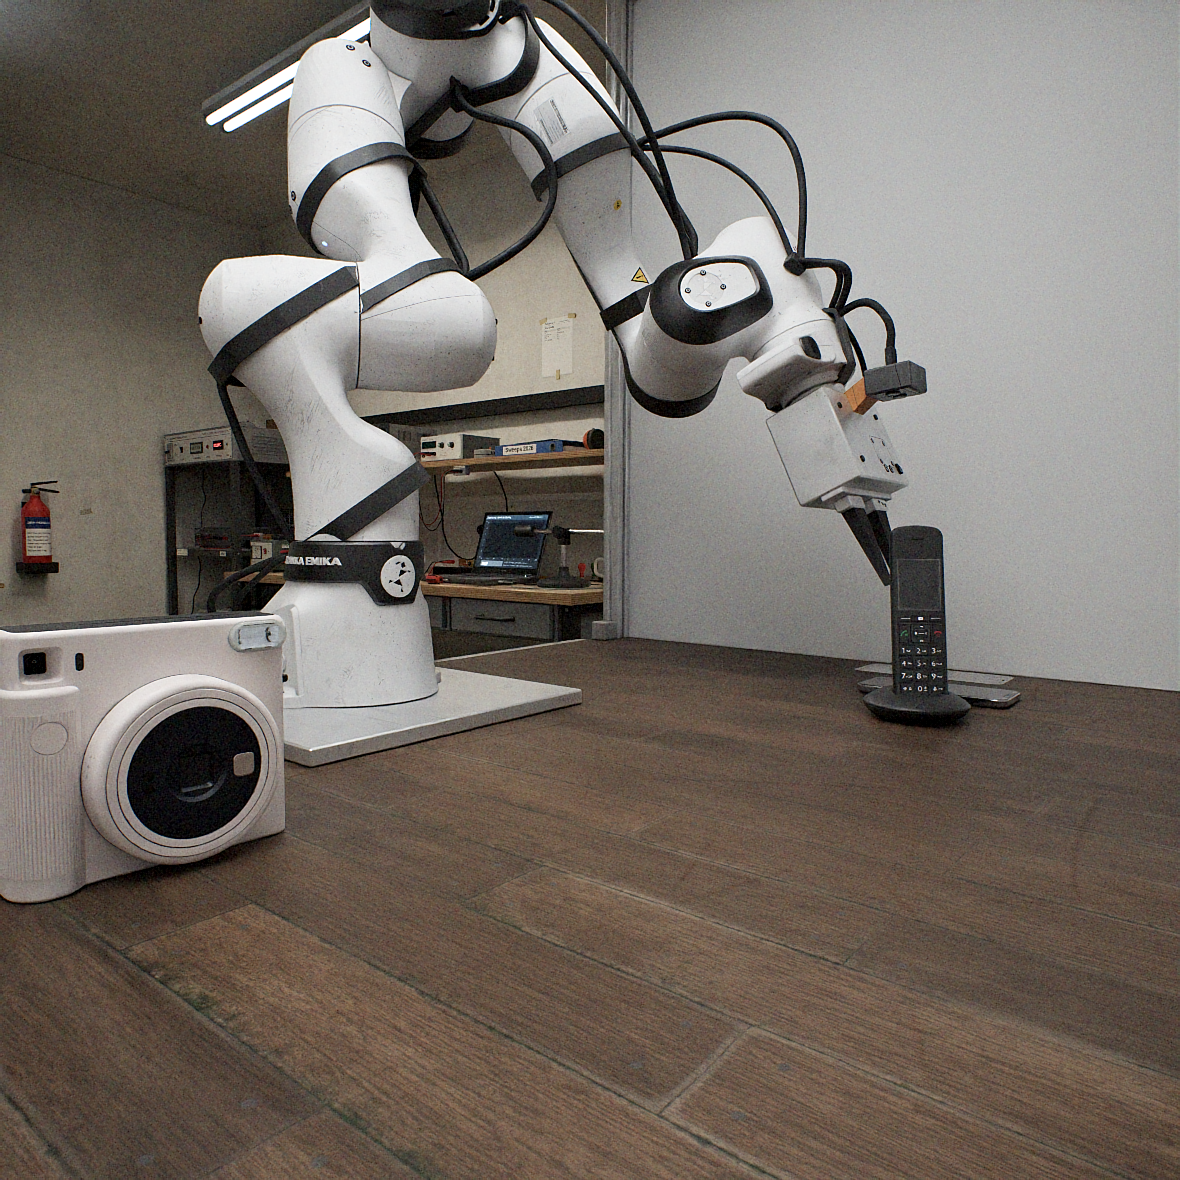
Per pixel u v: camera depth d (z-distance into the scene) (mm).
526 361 3271
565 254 3125
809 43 1105
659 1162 221
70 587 3752
